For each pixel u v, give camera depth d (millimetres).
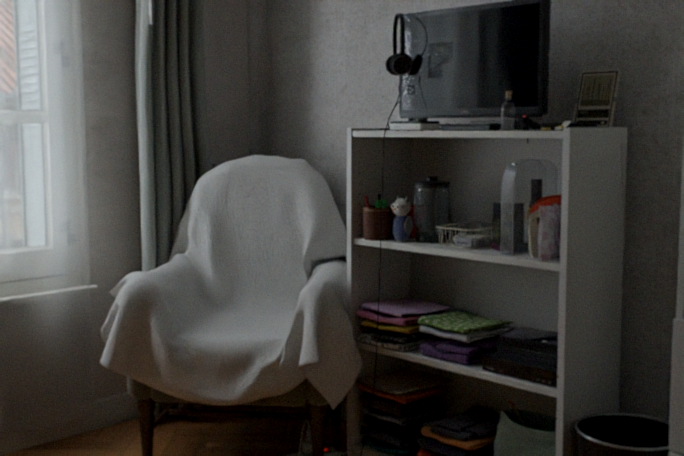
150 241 3048
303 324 2531
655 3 2258
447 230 2663
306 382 2568
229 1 3370
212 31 3325
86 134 2993
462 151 2677
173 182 3115
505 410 2443
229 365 2544
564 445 2187
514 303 2582
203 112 3196
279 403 2575
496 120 2632
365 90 3010
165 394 2610
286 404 2574
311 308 2494
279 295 2981
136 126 3126
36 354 2851
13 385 2846
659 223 2292
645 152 2305
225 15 3362
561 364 2164
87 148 2999
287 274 2990
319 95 3175
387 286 2791
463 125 2377
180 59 3089
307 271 2959
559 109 2477
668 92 2250
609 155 2238
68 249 3017
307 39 3199
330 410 2871
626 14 2315
